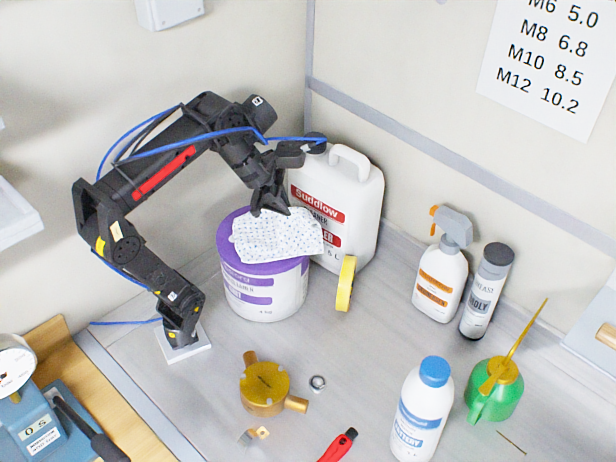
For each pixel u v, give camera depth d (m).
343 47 1.214
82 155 1.028
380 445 1.088
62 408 0.979
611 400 1.149
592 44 0.855
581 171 0.973
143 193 0.910
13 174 0.954
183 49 1.063
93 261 1.174
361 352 1.225
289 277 1.189
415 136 1.190
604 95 0.879
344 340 1.245
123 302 1.300
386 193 1.343
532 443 1.097
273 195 1.067
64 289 1.159
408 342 1.244
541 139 0.996
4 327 1.102
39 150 0.965
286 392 1.089
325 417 1.124
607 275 1.036
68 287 1.163
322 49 1.260
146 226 1.228
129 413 1.122
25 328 1.140
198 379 1.174
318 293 1.330
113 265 0.939
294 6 1.202
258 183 1.069
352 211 1.212
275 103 1.314
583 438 1.105
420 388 0.925
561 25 0.873
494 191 1.117
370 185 1.211
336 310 1.298
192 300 1.138
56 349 1.205
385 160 1.291
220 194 1.342
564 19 0.865
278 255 1.154
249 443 1.086
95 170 1.064
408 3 1.050
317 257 1.365
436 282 1.212
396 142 1.241
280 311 1.253
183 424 1.109
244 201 1.418
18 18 0.835
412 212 1.312
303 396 1.153
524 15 0.905
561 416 1.135
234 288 1.222
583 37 0.859
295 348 1.229
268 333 1.253
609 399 1.152
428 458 1.052
